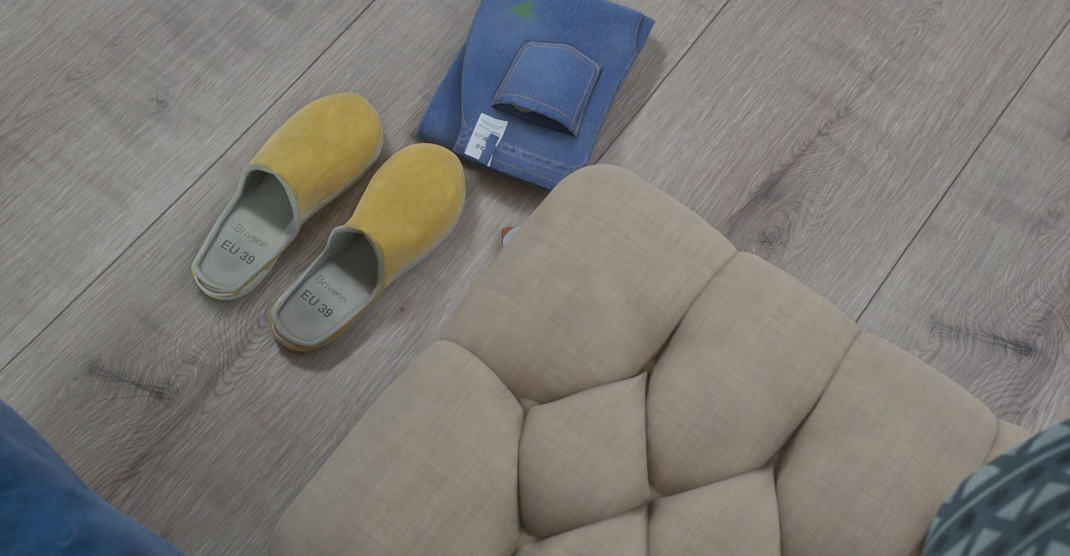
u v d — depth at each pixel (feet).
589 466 2.369
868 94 4.273
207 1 4.289
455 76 4.153
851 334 2.552
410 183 3.832
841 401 2.461
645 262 2.555
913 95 4.279
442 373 2.440
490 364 2.477
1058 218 4.110
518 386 2.510
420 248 3.818
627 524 2.374
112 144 4.046
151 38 4.217
